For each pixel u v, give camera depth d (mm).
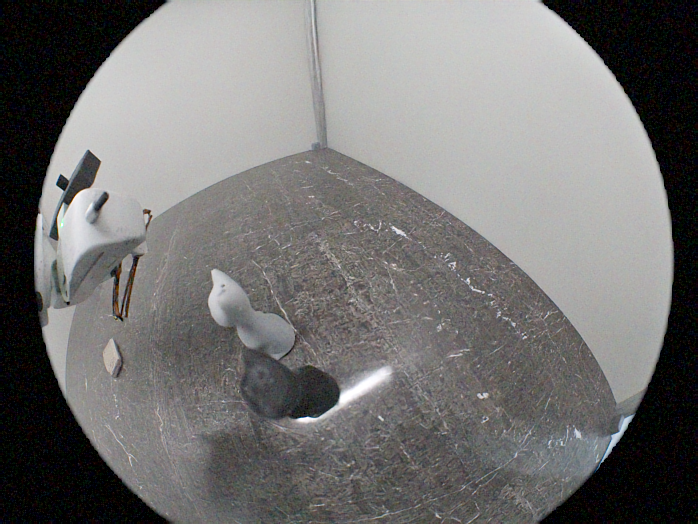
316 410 112
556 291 176
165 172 390
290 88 453
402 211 334
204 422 112
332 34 277
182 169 428
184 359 158
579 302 137
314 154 610
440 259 253
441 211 334
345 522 53
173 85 217
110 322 164
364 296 220
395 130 344
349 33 242
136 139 240
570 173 108
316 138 641
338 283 234
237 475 78
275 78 402
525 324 172
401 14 131
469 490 61
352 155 543
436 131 264
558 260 164
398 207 344
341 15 204
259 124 494
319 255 268
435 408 132
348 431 124
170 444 75
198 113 344
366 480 89
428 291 220
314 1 191
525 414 101
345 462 103
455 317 193
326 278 240
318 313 207
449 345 173
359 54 275
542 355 139
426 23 122
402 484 83
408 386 150
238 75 330
